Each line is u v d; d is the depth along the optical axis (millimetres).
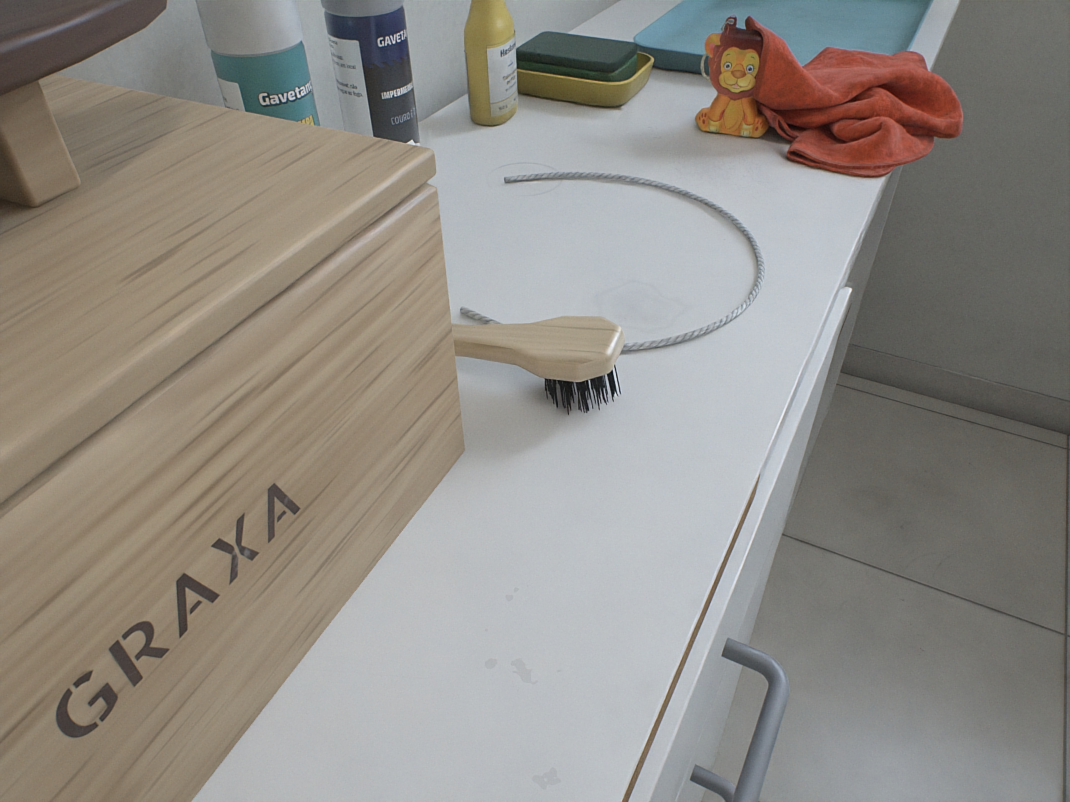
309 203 231
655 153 598
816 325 425
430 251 276
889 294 1521
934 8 900
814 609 1220
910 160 575
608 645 277
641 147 607
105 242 214
